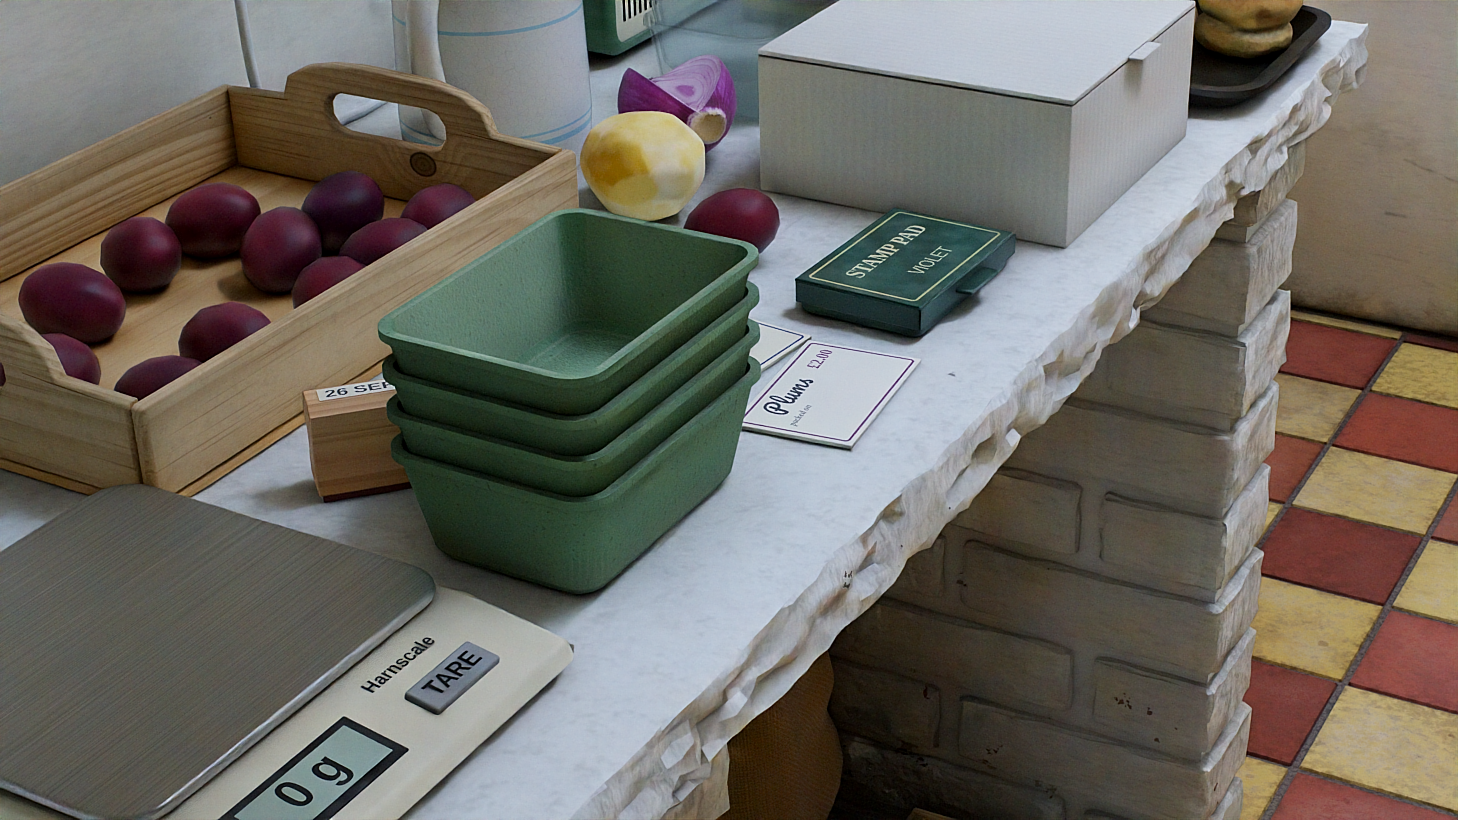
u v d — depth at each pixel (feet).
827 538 3.185
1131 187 4.296
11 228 3.964
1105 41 4.186
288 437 3.494
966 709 6.017
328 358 3.535
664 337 3.004
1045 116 3.953
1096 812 5.971
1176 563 5.499
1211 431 5.311
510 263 3.221
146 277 3.852
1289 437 8.701
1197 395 5.277
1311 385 9.079
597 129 4.188
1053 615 5.755
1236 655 5.761
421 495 3.087
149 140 4.217
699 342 3.066
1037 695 5.886
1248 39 4.844
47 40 4.115
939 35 4.240
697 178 4.129
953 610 5.942
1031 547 5.731
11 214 3.957
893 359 3.656
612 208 4.144
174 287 3.944
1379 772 6.833
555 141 4.362
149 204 4.254
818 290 3.786
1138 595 5.600
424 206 3.942
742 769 5.405
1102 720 5.819
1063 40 4.197
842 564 3.168
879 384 3.579
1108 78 4.049
